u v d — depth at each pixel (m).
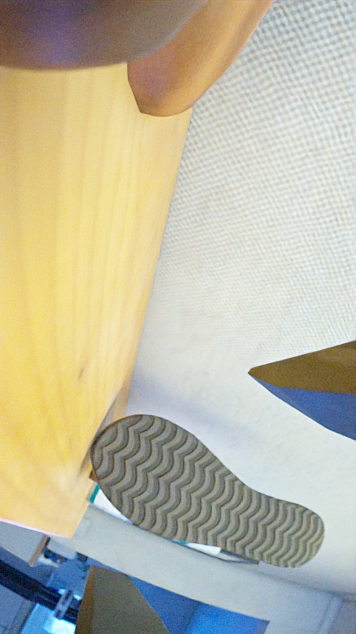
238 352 0.300
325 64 0.129
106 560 1.684
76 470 0.305
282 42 0.129
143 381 0.406
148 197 0.165
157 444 0.326
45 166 0.077
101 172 0.107
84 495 0.458
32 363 0.120
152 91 0.095
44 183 0.080
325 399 0.058
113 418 0.399
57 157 0.080
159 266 0.262
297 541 0.336
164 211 0.208
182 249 0.242
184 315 0.292
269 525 0.334
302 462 0.414
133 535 1.770
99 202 0.116
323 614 1.629
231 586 1.689
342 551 0.737
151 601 3.794
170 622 3.679
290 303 0.239
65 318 0.133
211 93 0.159
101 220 0.125
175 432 0.332
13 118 0.059
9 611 3.363
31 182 0.075
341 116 0.143
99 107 0.086
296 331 0.256
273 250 0.214
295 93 0.144
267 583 1.712
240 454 0.462
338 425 0.068
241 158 0.179
